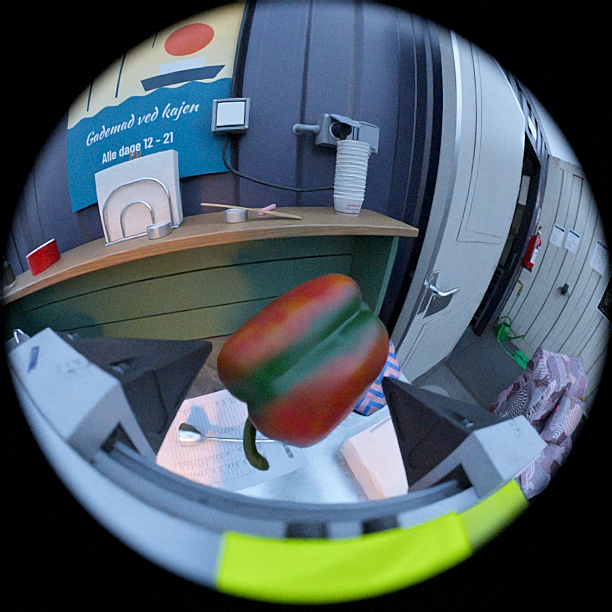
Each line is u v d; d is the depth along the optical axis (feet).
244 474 0.783
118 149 0.678
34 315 0.682
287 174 1.270
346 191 1.058
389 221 1.173
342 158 0.965
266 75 0.762
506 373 4.377
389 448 0.751
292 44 0.614
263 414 0.239
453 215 1.405
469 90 0.673
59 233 0.699
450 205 1.313
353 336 0.268
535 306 4.495
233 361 0.267
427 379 4.641
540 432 1.413
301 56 0.703
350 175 0.993
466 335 6.112
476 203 1.458
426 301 1.917
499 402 2.733
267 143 1.093
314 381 0.242
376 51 0.709
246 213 0.902
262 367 0.253
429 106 1.141
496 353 5.211
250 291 1.543
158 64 0.403
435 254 1.563
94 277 0.953
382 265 1.321
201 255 1.250
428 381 4.582
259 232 0.825
